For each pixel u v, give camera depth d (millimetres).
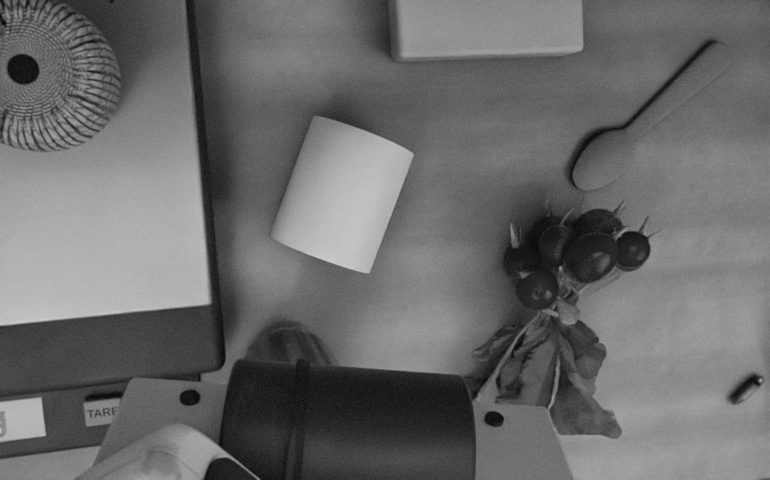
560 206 550
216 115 489
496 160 535
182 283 448
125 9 425
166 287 446
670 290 578
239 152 495
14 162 421
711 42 563
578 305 562
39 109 353
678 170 569
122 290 441
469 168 532
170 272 446
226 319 505
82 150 428
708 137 571
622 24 546
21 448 454
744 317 595
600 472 581
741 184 582
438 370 543
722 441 603
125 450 144
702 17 559
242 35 488
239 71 490
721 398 599
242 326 508
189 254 447
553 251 491
